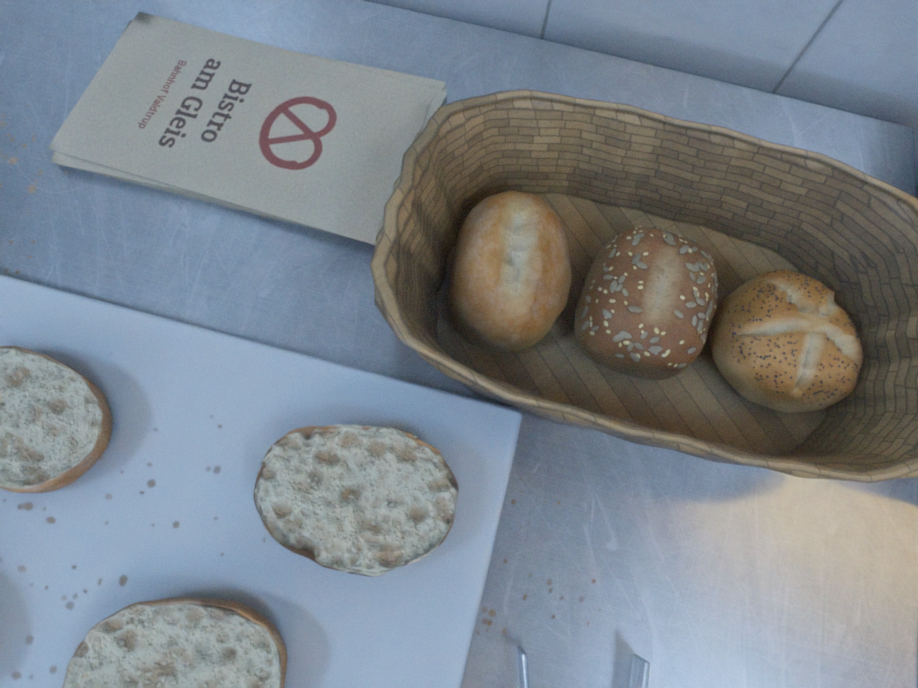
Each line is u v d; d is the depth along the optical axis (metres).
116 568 0.317
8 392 0.326
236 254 0.402
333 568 0.298
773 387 0.342
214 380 0.354
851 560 0.348
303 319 0.387
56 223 0.405
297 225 0.410
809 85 0.468
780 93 0.482
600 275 0.361
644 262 0.349
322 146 0.421
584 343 0.358
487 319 0.341
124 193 0.415
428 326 0.363
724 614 0.336
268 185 0.409
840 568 0.346
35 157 0.423
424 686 0.303
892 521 0.356
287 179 0.411
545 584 0.338
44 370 0.333
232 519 0.328
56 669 0.300
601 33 0.474
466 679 0.321
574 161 0.391
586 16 0.463
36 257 0.396
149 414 0.346
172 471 0.335
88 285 0.391
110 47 0.458
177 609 0.294
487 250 0.341
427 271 0.367
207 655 0.286
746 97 0.461
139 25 0.454
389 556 0.302
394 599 0.317
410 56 0.464
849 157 0.445
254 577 0.318
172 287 0.392
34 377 0.331
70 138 0.417
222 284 0.394
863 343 0.361
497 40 0.472
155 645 0.288
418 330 0.308
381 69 0.448
